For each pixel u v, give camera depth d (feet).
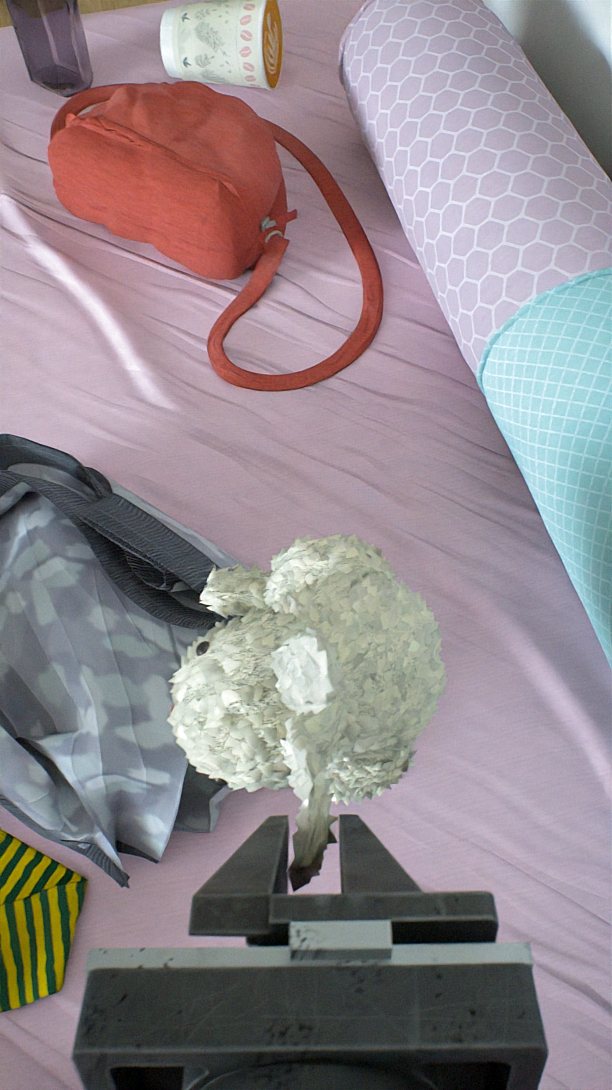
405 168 2.406
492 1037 0.600
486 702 2.008
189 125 2.505
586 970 1.741
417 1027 0.607
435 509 2.247
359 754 1.355
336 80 3.083
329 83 3.076
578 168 2.176
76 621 1.925
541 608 2.116
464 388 2.426
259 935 0.670
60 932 1.743
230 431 2.354
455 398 2.412
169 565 1.893
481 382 2.248
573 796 1.906
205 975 0.642
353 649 1.279
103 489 2.081
